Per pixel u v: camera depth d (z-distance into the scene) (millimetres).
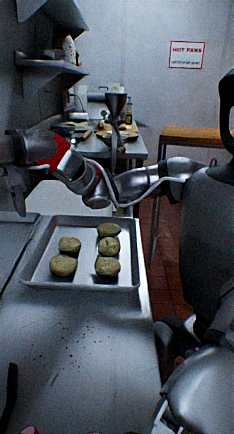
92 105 3517
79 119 3104
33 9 1672
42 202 1378
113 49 3711
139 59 3751
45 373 432
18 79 1751
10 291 596
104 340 491
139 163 1890
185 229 610
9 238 793
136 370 442
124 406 392
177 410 271
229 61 3748
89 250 751
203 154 4205
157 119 4029
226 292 362
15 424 367
